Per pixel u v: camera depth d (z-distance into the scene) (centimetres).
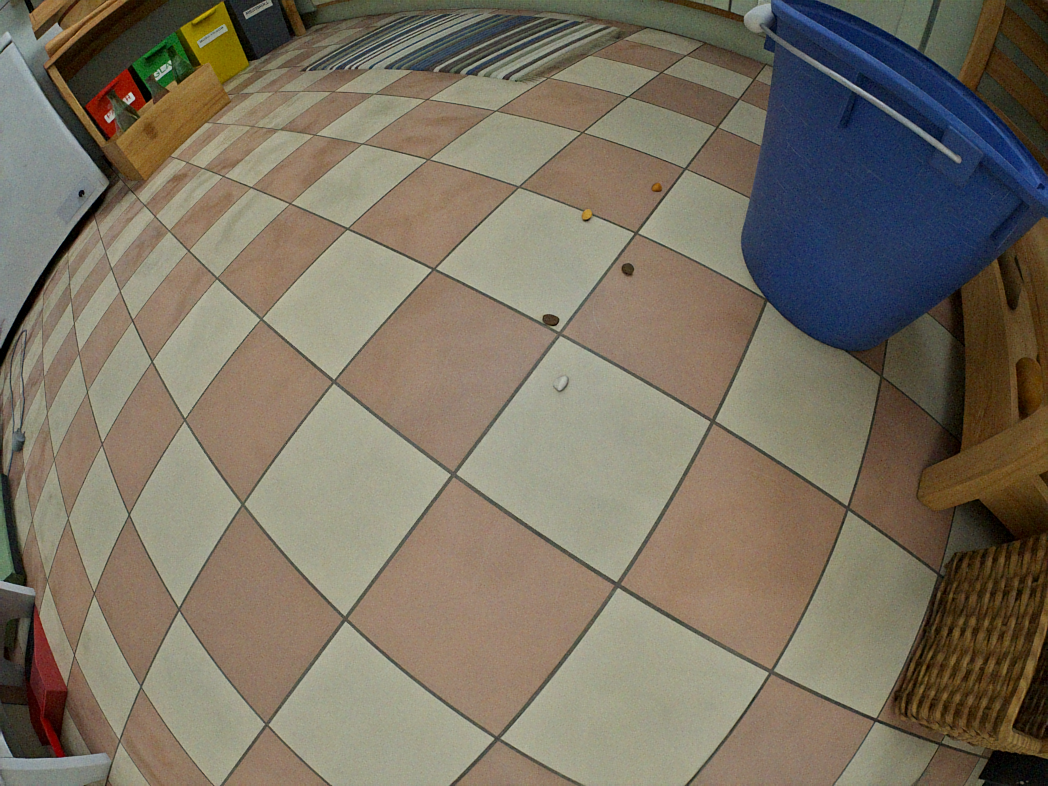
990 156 8.0
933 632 18.6
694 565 27.0
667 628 25.4
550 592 27.5
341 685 25.4
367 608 27.9
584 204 42.0
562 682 24.7
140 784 17.6
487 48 64.9
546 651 25.7
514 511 30.1
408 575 28.8
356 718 24.2
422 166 48.2
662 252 38.4
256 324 40.5
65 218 63.4
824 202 21.6
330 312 39.6
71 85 53.4
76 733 18.6
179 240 51.8
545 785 21.1
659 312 35.6
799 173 22.4
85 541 31.7
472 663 25.8
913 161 13.1
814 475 28.2
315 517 31.2
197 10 80.7
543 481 30.8
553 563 28.3
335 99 63.9
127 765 18.6
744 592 25.6
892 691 18.9
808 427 29.9
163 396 38.5
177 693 24.3
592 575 27.6
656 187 41.8
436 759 22.6
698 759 20.6
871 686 19.8
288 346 38.6
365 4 96.9
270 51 104.9
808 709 20.5
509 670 25.4
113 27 50.9
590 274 38.0
